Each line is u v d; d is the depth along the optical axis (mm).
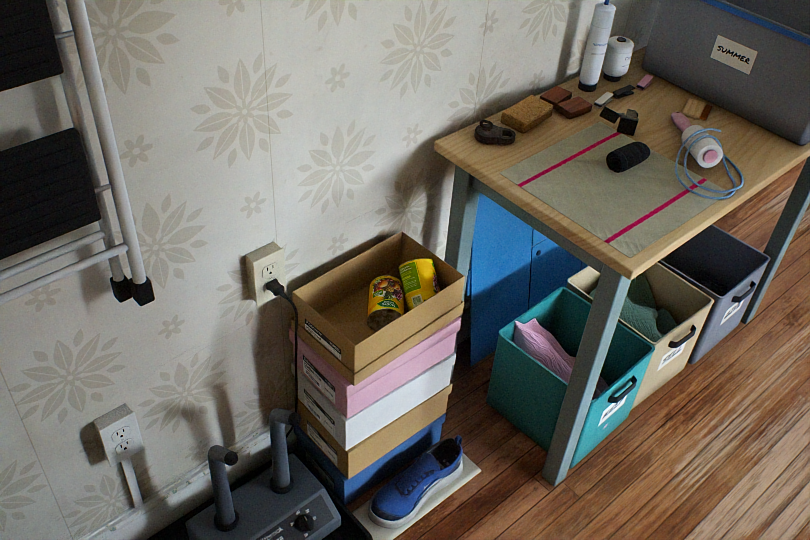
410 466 1901
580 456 2000
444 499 1923
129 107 1185
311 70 1386
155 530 1786
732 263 2347
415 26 1501
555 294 2093
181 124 1264
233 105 1313
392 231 1808
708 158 1635
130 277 1362
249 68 1294
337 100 1468
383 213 1749
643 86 1903
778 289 2560
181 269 1432
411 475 1871
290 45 1325
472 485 1958
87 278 1302
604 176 1634
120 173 1154
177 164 1301
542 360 2003
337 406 1682
